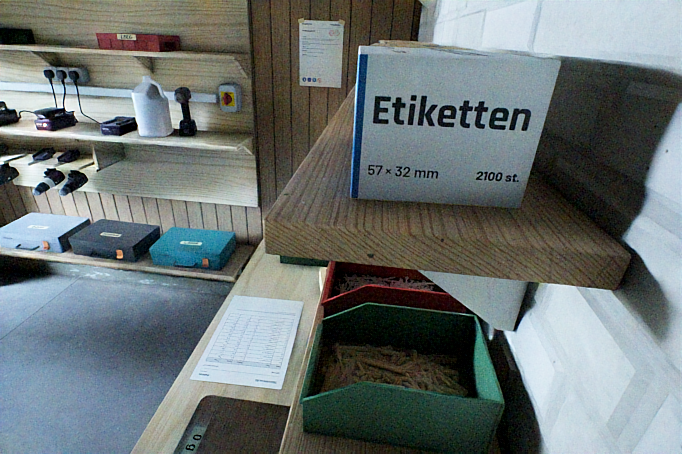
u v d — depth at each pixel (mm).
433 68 203
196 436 679
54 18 1849
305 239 211
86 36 1866
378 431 326
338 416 324
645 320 181
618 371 196
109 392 1797
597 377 213
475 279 318
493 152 221
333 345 415
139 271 2516
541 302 295
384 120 217
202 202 2216
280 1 1698
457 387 365
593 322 221
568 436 236
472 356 378
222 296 2477
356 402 314
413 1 1627
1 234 2126
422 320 395
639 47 203
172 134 1895
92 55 1903
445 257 204
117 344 2070
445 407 302
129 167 2157
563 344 252
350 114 501
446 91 208
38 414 1682
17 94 2054
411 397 302
